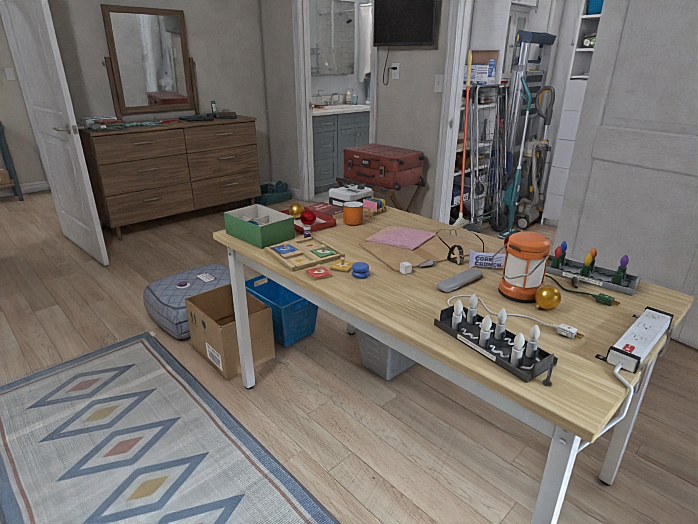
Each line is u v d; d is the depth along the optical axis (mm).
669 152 2192
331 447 1713
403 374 2112
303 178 4571
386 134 3626
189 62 3961
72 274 3073
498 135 3597
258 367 2155
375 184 3253
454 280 1315
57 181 3379
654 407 1919
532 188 3786
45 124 3149
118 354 2237
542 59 3758
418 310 1195
